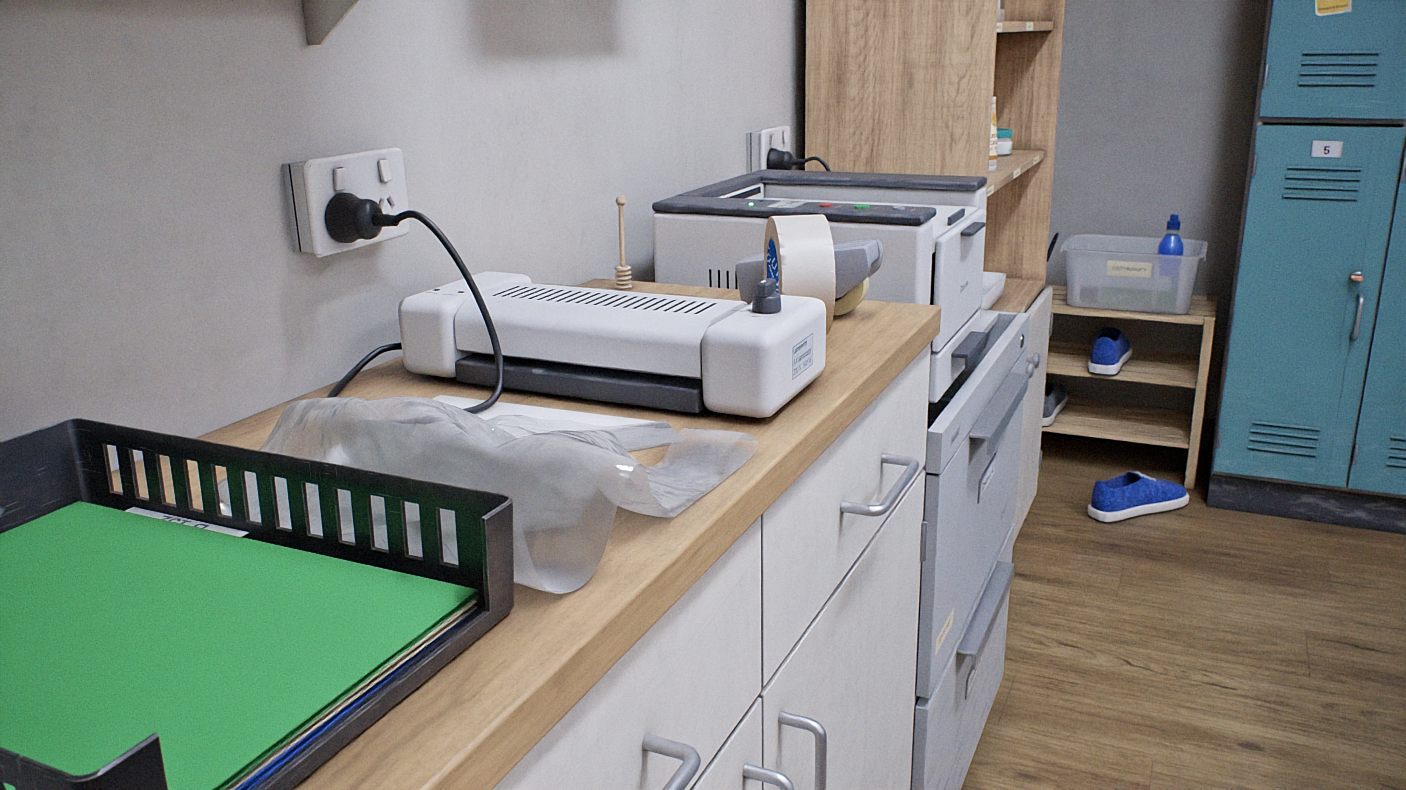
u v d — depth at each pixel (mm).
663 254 1417
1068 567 2571
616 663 622
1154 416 3175
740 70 1754
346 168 949
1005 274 2459
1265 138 2541
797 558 896
